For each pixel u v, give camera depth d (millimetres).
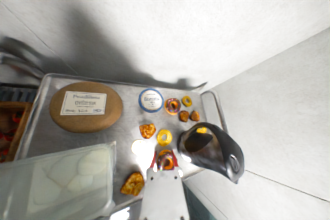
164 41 245
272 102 347
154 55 292
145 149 303
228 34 240
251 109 412
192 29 219
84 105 204
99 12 171
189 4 171
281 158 321
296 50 293
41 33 197
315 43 260
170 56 303
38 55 251
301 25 228
